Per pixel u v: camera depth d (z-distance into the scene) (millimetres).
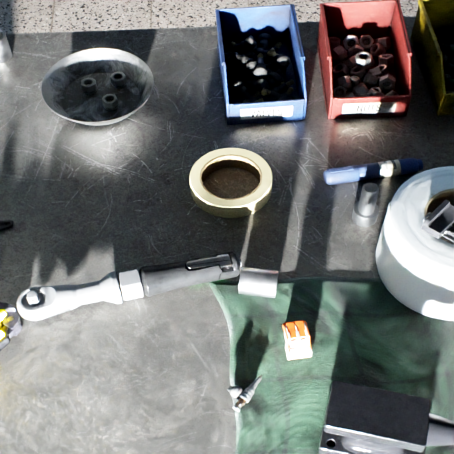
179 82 1153
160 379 877
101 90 1130
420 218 869
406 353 889
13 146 1085
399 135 1083
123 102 1115
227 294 938
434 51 1091
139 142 1085
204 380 875
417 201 884
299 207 1014
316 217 1004
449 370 875
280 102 1067
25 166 1064
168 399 863
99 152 1076
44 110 1125
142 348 900
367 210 973
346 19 1159
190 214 1011
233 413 852
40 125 1108
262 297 934
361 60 1110
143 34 1216
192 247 980
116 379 878
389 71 1151
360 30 1178
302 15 2500
